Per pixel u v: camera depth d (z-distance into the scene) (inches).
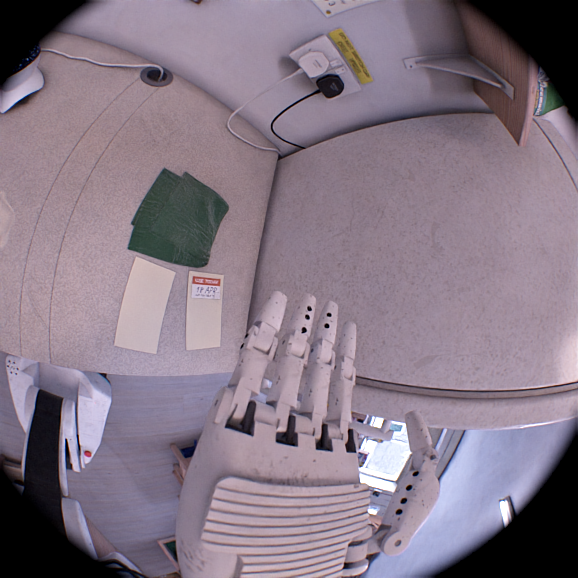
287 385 3.12
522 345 3.62
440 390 6.91
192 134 11.82
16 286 3.18
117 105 6.32
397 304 9.81
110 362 7.97
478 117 5.42
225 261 15.20
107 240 8.22
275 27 5.23
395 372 8.82
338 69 7.94
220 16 3.74
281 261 16.70
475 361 5.71
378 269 11.07
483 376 5.05
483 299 6.18
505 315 4.94
